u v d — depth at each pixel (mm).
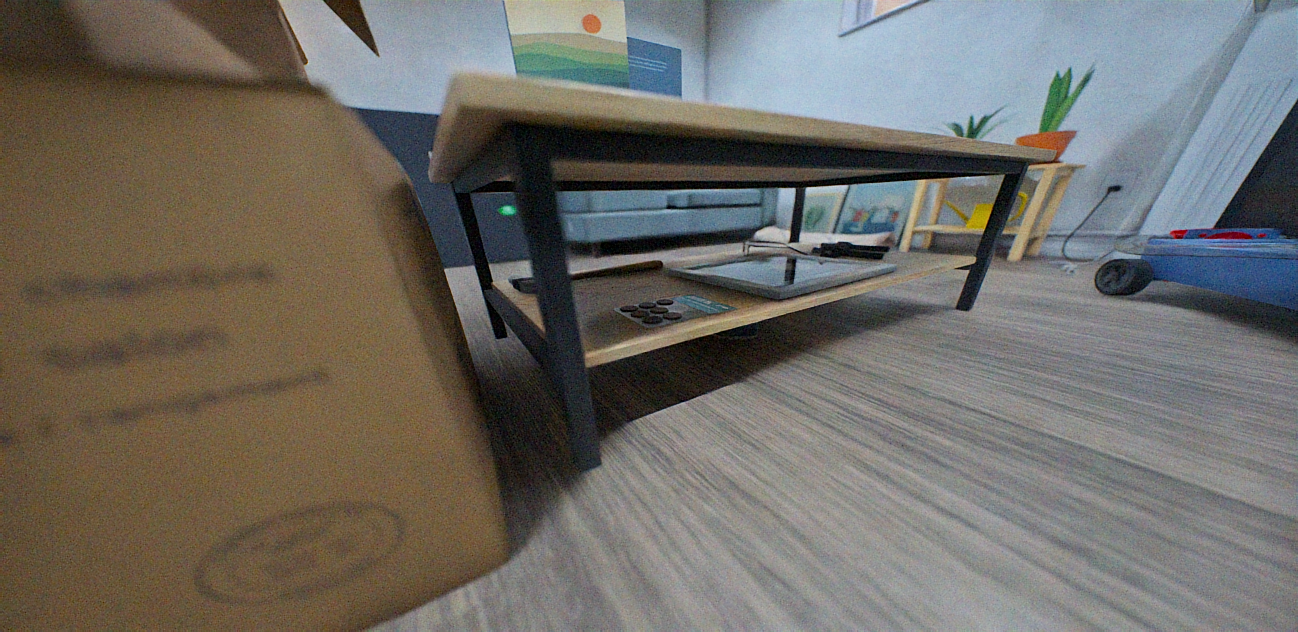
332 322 161
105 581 156
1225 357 560
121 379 137
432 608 247
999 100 1499
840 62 1961
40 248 117
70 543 146
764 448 394
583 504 329
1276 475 332
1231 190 998
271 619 199
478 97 189
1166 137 1200
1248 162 967
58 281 121
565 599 250
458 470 221
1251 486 321
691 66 2683
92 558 151
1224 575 249
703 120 263
